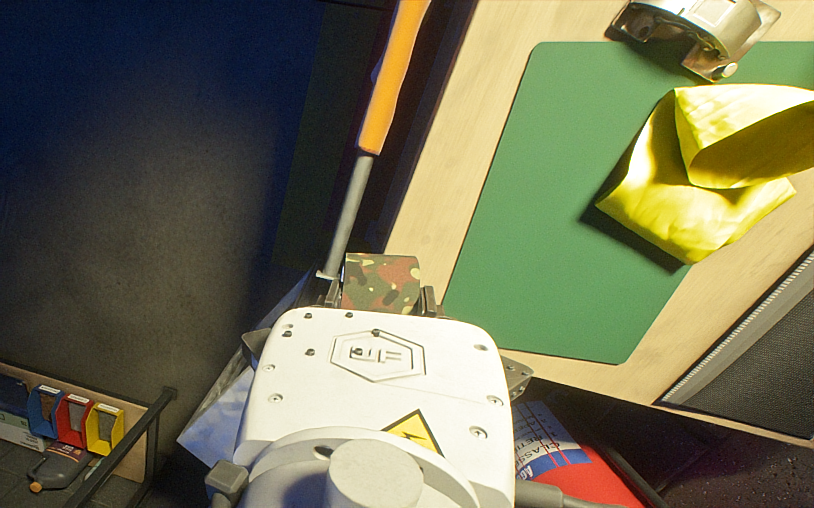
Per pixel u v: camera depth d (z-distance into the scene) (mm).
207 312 1527
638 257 394
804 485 464
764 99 284
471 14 349
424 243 442
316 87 1072
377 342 160
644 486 527
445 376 138
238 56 1083
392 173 1129
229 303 1481
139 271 1512
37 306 1738
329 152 1143
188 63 1122
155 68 1149
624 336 434
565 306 434
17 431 1903
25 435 1903
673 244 369
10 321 1828
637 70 329
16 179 1448
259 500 100
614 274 407
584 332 443
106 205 1408
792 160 311
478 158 390
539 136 367
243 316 1494
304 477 96
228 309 1496
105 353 1776
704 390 434
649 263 395
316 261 1218
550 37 334
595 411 809
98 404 1658
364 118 479
